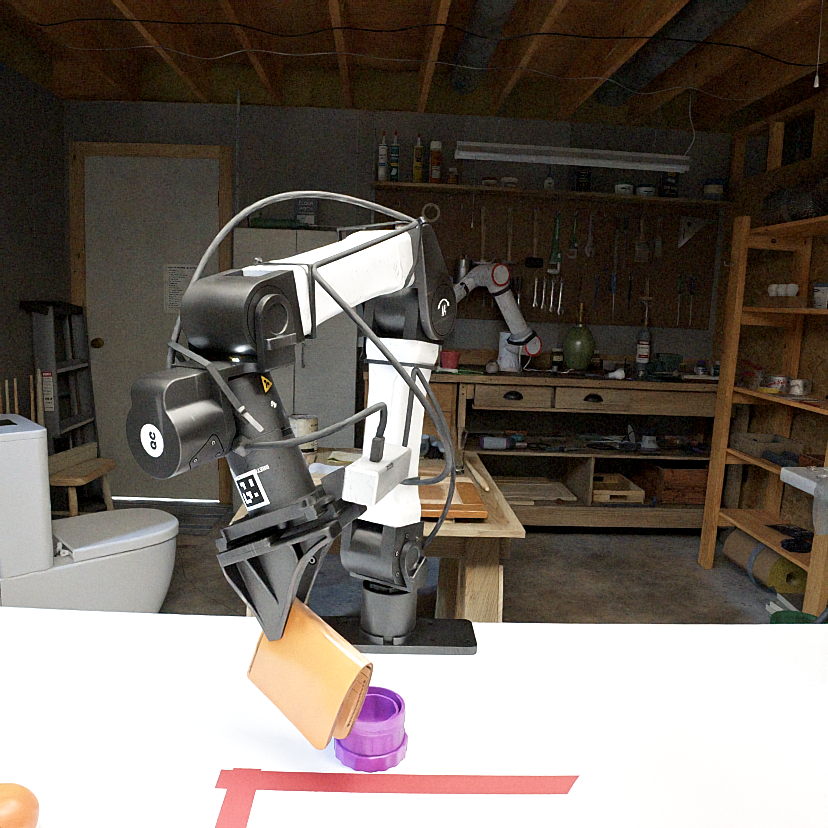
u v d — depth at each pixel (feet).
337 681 1.688
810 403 8.825
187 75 11.133
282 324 1.707
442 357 11.949
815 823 0.963
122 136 12.601
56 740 1.900
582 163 11.713
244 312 1.617
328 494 1.744
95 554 7.206
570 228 13.150
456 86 11.462
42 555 6.812
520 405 11.688
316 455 7.841
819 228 9.318
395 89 12.791
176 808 1.671
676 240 13.271
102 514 8.241
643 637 2.686
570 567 11.117
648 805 0.887
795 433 10.822
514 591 10.101
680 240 13.150
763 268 11.884
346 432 12.268
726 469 12.998
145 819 1.626
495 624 2.761
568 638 2.662
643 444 12.124
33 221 11.597
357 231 2.305
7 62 10.668
